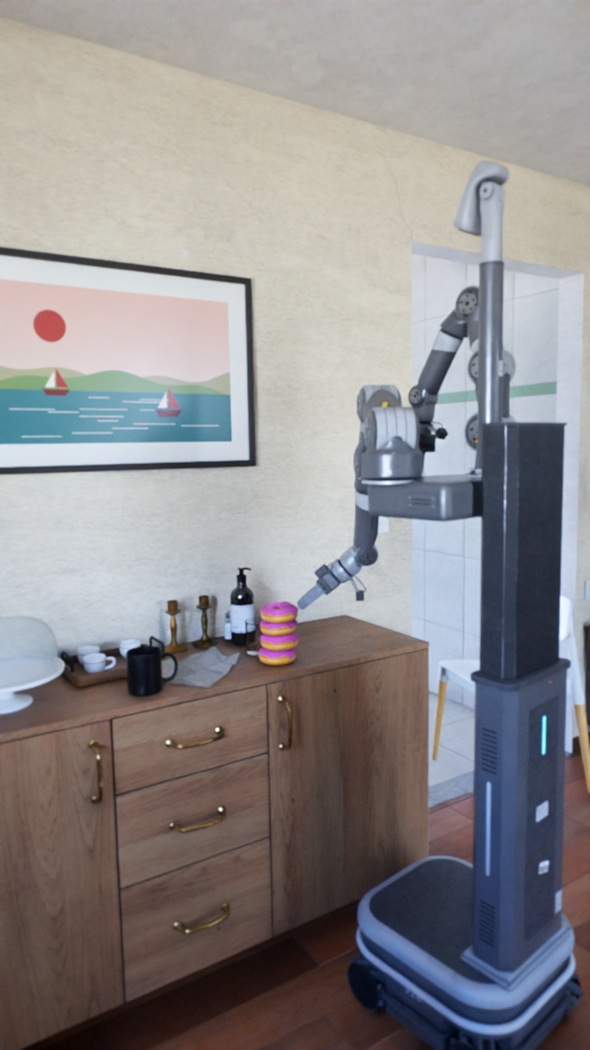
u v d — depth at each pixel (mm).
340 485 2353
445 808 2695
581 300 2945
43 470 1816
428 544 3897
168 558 2047
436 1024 1562
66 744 1509
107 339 1883
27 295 1767
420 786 2084
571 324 2994
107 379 1892
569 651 2764
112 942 1604
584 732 2765
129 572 1988
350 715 1919
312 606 2334
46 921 1518
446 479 1520
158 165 1934
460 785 2873
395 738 2015
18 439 1785
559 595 1545
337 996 1784
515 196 2676
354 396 2353
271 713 1782
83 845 1548
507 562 1421
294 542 2275
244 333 2098
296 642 1874
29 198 1767
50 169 1787
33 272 1770
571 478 3050
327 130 2211
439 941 1622
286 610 1833
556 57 1923
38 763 1480
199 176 2000
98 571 1940
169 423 1996
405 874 1878
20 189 1754
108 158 1861
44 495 1847
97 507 1924
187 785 1672
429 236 2468
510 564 1421
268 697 1773
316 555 2325
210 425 2064
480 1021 1488
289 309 2192
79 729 1521
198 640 2071
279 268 2161
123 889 1608
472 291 1715
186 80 1956
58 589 1886
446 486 1390
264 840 1803
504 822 1465
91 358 1865
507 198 2654
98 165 1849
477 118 2275
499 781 1459
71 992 1561
